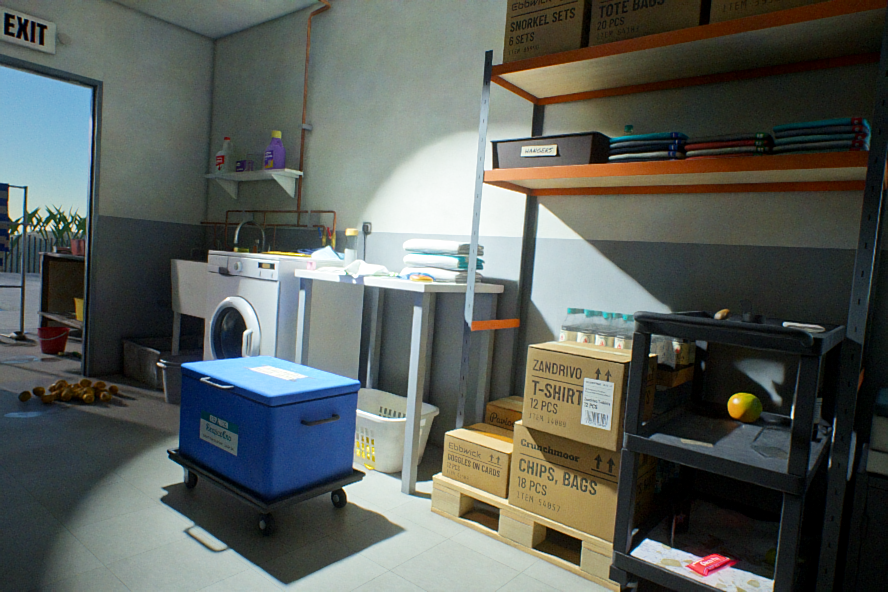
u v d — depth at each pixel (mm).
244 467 1999
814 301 1993
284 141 3918
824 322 1974
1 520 1949
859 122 1586
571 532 1884
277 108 3967
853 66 1921
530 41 2215
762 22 1695
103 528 1946
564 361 1882
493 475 2114
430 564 1872
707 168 1792
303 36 3783
